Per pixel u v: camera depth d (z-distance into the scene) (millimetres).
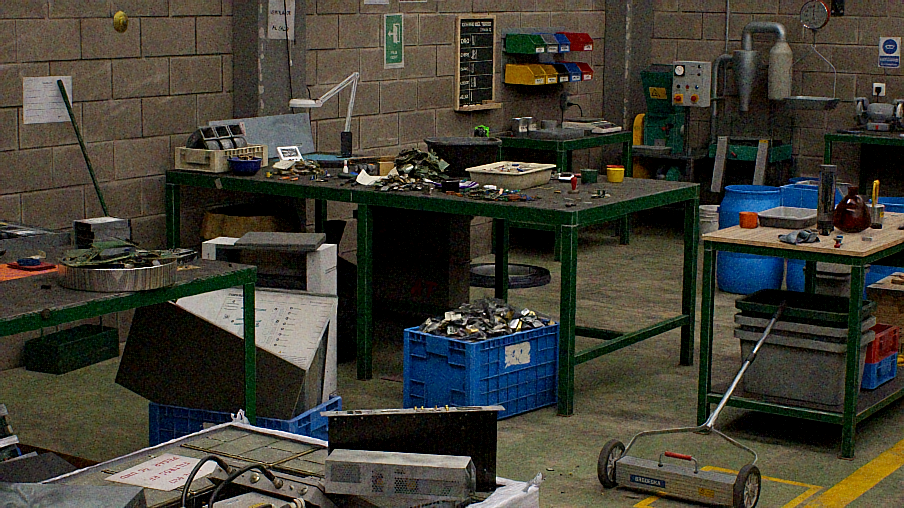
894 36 11198
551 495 5827
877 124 10963
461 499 4044
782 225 6743
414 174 7600
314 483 4097
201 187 8569
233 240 6943
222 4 8560
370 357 7483
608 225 12211
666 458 6301
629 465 5842
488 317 6894
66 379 7420
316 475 4437
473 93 10609
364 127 9699
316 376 5946
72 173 7802
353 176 7728
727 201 9688
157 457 4569
